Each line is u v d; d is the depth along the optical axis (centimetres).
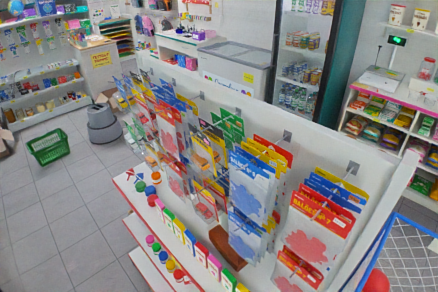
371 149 49.3
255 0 299.3
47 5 298.5
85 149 273.2
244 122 73.5
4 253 157.3
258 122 69.0
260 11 300.5
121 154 265.7
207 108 85.3
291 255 58.2
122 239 177.7
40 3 291.3
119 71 375.4
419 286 137.0
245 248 69.5
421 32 172.3
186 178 89.0
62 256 162.5
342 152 52.9
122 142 284.8
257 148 59.2
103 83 364.1
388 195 46.6
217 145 69.1
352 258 59.8
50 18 314.8
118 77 377.9
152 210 107.6
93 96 360.3
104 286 146.6
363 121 227.1
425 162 188.2
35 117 316.9
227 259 86.0
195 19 381.1
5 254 156.7
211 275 83.1
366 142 214.5
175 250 91.3
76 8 464.5
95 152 268.5
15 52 287.4
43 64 331.1
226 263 86.9
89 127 276.9
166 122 76.8
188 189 92.1
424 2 176.2
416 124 192.0
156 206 100.6
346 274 63.5
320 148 56.8
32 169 242.1
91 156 262.4
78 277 150.2
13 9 272.2
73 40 346.7
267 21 298.9
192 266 85.9
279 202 62.0
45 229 181.0
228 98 74.7
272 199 59.4
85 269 155.6
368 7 211.4
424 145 191.5
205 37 341.4
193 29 379.7
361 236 55.2
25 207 198.5
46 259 159.0
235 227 70.5
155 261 118.8
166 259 116.5
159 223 101.8
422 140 205.7
